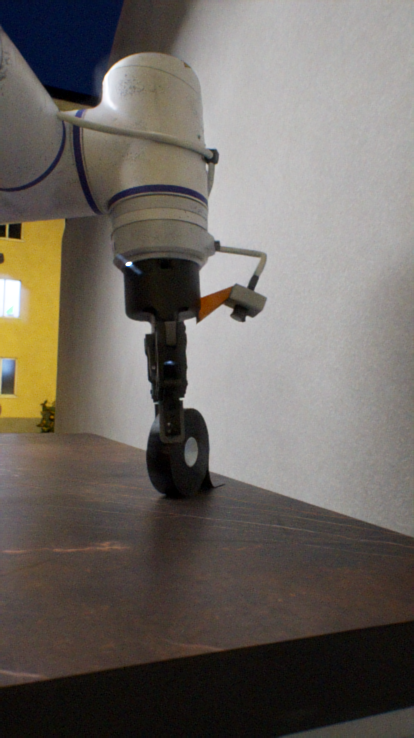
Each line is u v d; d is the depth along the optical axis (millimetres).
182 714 170
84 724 159
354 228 600
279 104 793
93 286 2763
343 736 201
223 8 1045
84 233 3278
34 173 454
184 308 486
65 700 158
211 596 227
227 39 1017
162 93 477
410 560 288
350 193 610
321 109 679
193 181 483
